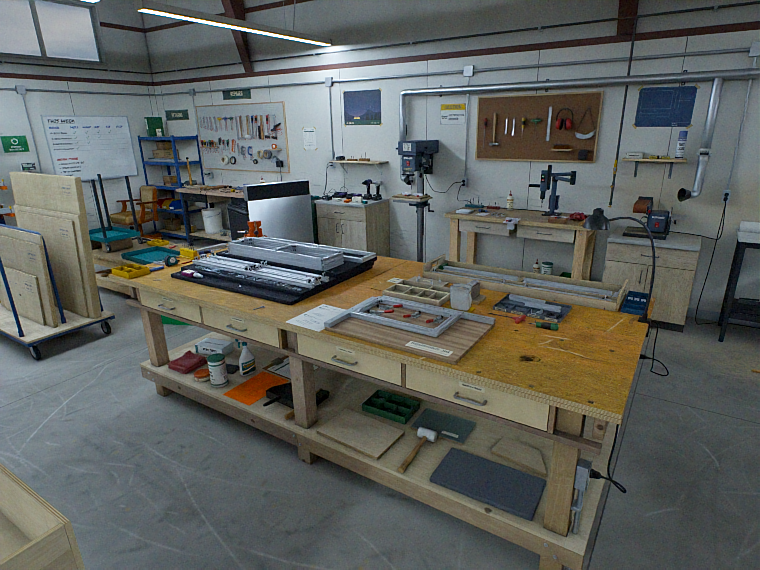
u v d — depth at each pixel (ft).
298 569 6.662
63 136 22.311
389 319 7.175
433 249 19.159
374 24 17.750
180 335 14.204
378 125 18.876
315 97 20.115
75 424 10.020
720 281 14.175
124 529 7.378
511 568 6.619
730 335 13.554
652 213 13.746
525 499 6.672
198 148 24.930
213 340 11.486
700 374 11.526
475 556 6.811
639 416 9.944
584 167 15.275
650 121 13.956
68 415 10.339
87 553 6.973
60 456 9.049
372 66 18.274
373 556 6.840
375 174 19.614
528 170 16.251
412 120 18.027
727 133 13.083
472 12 15.764
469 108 16.725
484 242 17.885
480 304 8.089
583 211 15.676
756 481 8.115
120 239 17.087
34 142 21.335
